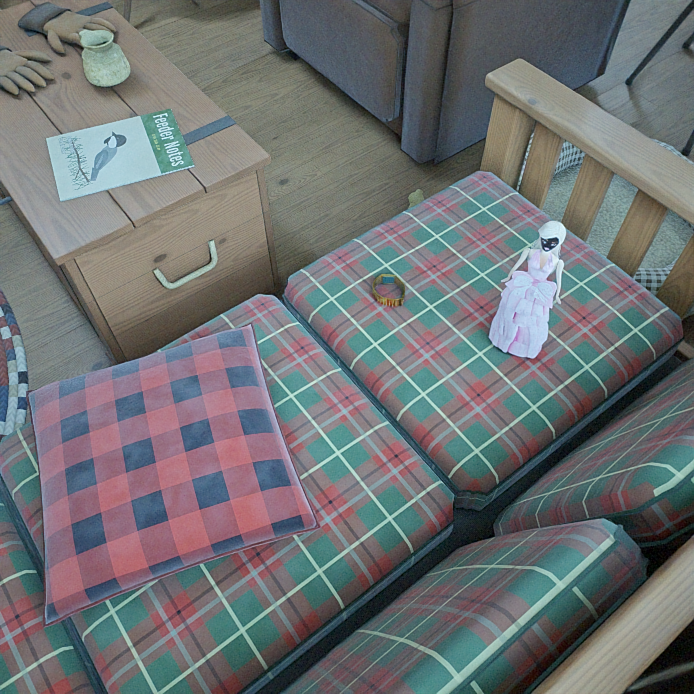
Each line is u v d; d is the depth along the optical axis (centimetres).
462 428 106.3
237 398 97.8
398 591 103.4
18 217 193.4
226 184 136.3
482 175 141.3
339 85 208.1
